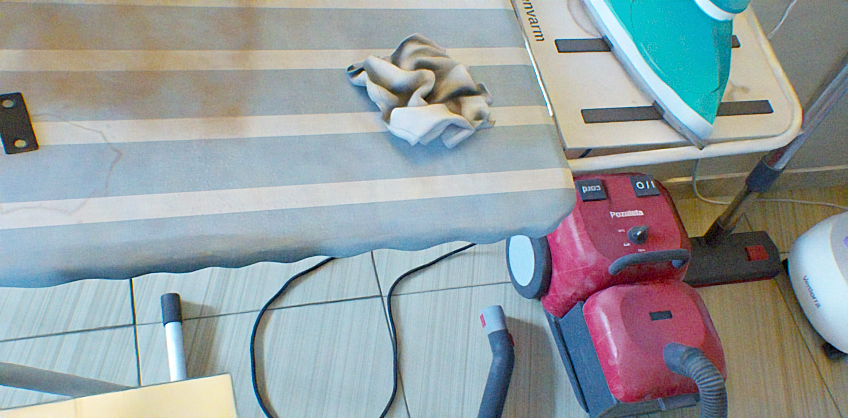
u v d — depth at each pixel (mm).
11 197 468
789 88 684
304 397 1381
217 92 535
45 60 515
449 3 624
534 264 1481
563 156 583
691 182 1721
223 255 490
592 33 664
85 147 493
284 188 513
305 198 513
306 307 1457
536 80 611
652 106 637
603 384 1380
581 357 1439
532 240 1482
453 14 619
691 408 1552
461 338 1503
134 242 473
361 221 516
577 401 1501
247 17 570
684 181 1709
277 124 534
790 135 659
